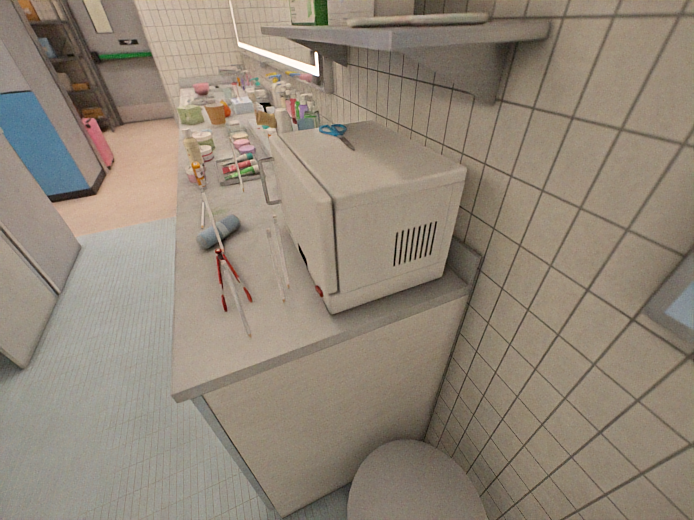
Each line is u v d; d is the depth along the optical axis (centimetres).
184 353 54.9
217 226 80.5
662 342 37.3
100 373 152.0
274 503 94.8
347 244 50.7
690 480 38.4
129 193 314.6
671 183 32.7
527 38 38.9
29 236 184.8
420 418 104.1
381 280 59.6
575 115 39.5
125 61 492.6
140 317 180.5
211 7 258.8
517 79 45.4
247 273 71.9
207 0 255.4
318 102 127.6
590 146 38.8
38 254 188.2
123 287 201.6
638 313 38.8
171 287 200.3
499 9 45.1
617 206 37.8
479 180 57.4
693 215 31.7
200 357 54.2
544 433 59.2
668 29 29.9
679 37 29.4
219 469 117.9
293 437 74.4
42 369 154.7
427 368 82.8
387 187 47.3
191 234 85.9
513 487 73.2
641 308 38.4
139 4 241.2
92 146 335.9
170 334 169.9
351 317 60.5
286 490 92.6
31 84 252.5
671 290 33.3
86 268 218.6
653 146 33.2
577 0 36.0
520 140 47.5
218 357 54.1
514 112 47.2
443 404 95.4
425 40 34.0
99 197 309.2
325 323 59.5
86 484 115.2
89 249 237.2
